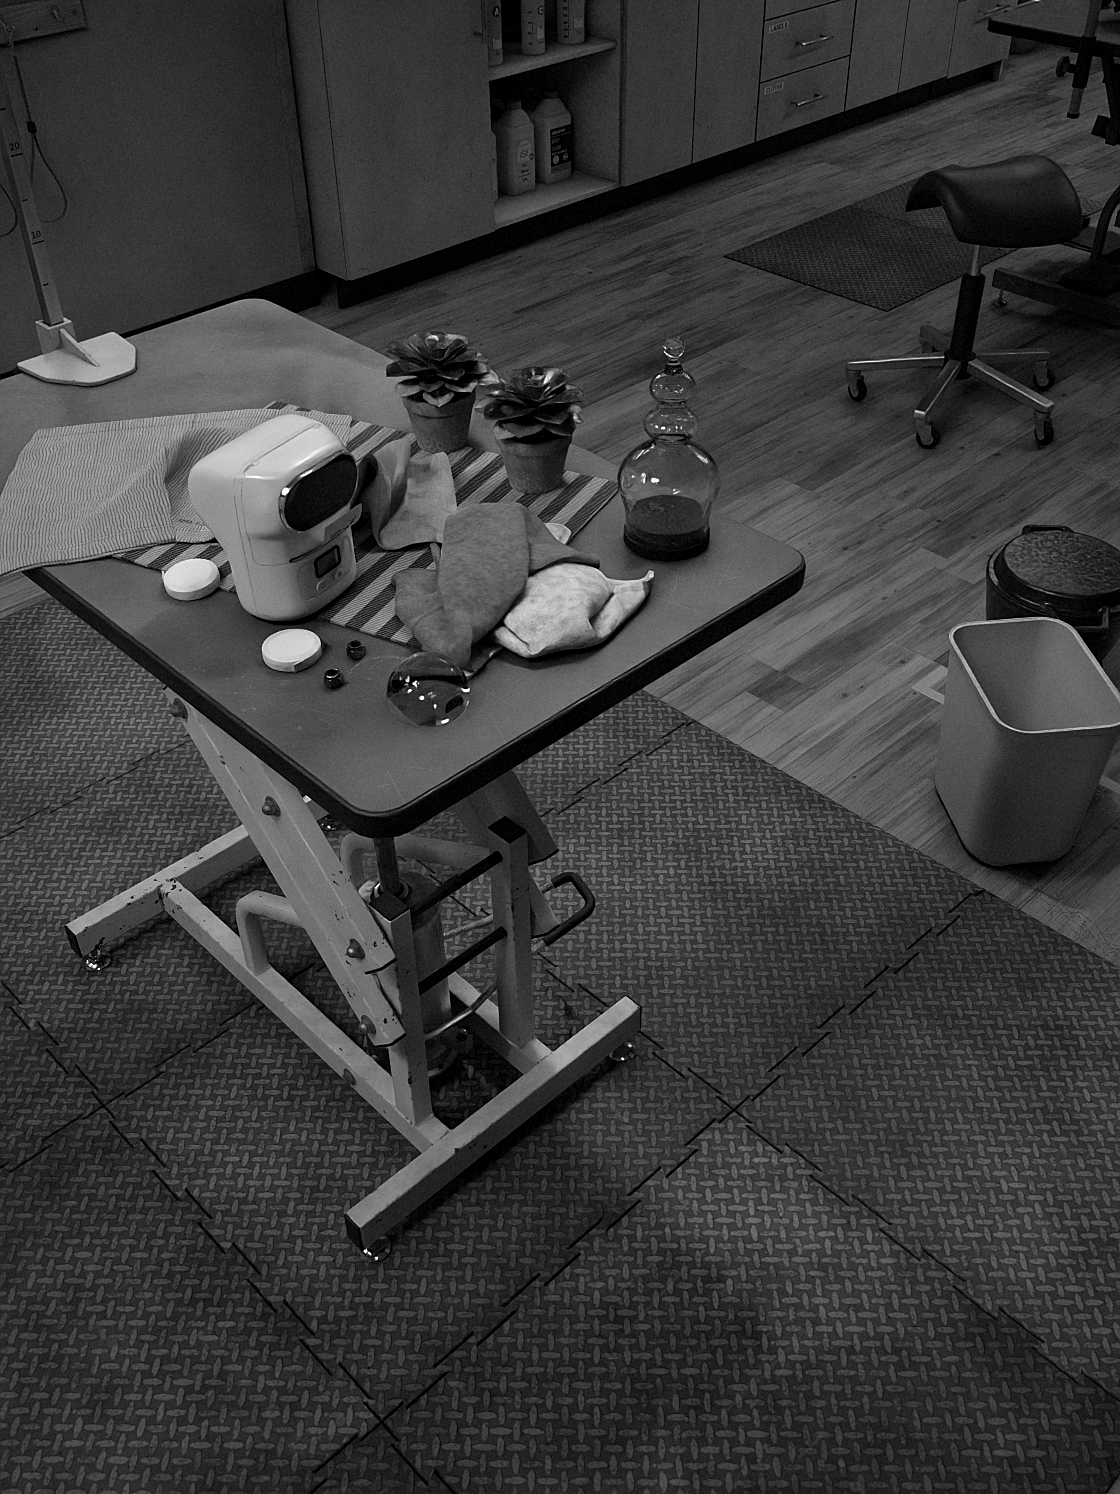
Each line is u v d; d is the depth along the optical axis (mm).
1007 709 2431
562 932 1931
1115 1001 2087
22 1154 1908
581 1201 1842
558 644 1252
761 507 3218
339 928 1619
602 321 4028
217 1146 1914
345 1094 1976
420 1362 1679
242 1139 1922
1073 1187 1849
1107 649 2506
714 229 4578
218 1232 1814
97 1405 1644
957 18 5435
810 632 2838
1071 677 2312
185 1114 1954
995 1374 1659
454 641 1242
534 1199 1845
